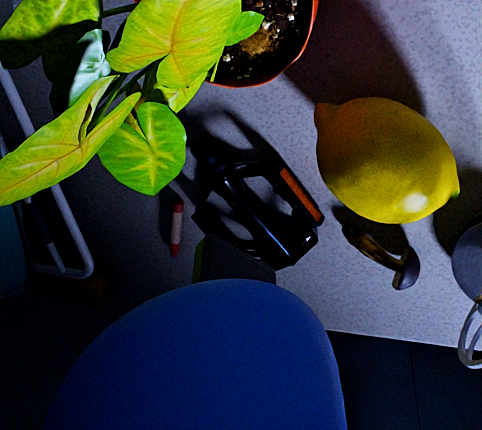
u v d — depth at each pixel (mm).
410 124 377
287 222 516
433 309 512
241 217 503
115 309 1625
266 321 106
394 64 405
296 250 505
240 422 89
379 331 549
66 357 1468
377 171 373
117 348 108
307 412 94
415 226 472
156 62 280
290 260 506
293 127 461
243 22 292
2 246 500
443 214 457
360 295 533
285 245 506
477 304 438
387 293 520
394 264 471
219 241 145
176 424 89
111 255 626
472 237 439
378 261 474
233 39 301
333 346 1978
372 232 490
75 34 233
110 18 465
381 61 407
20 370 1342
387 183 374
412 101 415
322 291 547
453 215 454
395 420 2075
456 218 454
